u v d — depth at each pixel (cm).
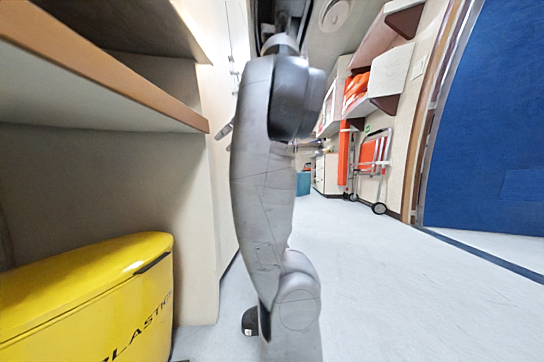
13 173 46.8
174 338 48.6
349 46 192.7
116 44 39.0
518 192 114.6
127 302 30.5
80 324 27.0
